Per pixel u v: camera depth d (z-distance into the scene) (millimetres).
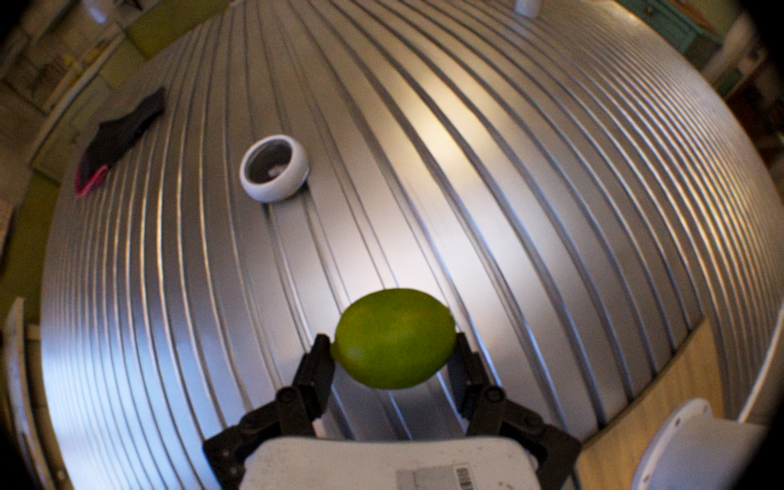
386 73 239
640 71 230
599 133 194
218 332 169
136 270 197
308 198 211
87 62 560
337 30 289
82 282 206
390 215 185
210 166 225
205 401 151
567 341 143
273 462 58
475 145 198
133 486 111
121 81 742
